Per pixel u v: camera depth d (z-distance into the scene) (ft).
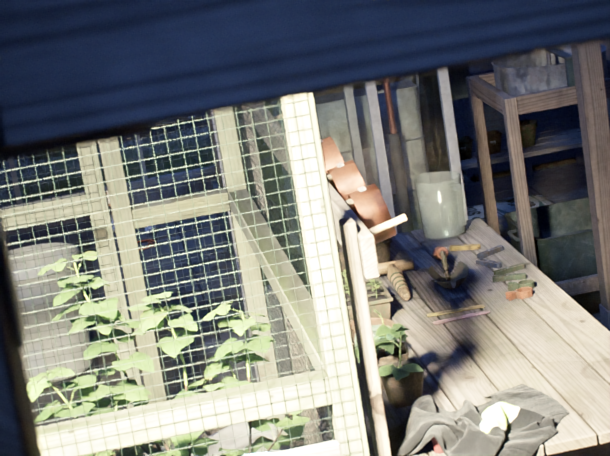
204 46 1.886
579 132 24.627
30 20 1.851
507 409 9.511
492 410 9.479
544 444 9.265
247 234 12.230
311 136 8.581
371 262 8.881
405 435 9.518
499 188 25.298
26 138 1.878
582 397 9.801
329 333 8.828
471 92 19.809
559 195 24.416
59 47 1.862
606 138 17.926
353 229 8.895
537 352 10.631
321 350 8.980
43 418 9.287
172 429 8.812
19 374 1.992
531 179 25.538
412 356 10.918
